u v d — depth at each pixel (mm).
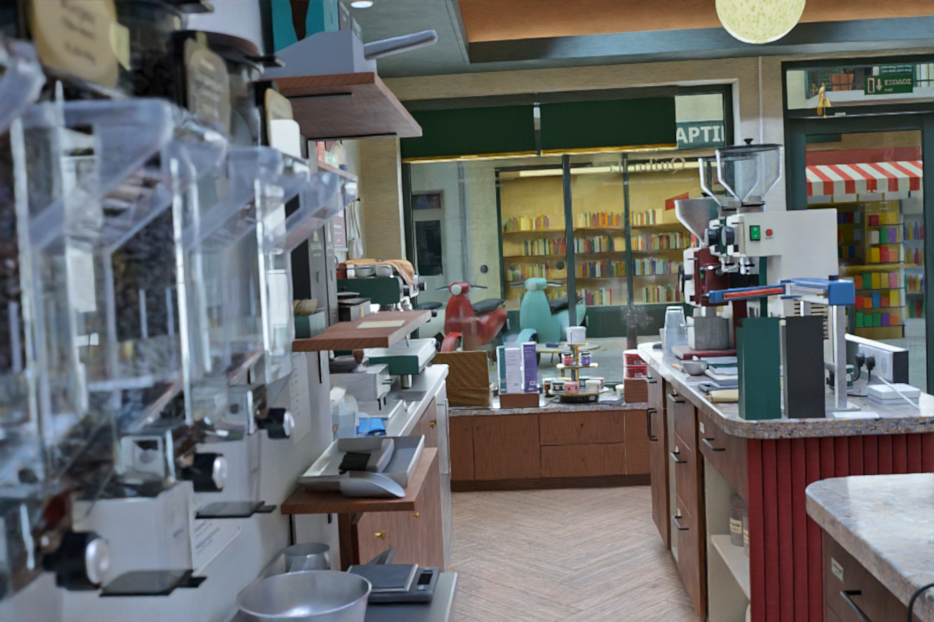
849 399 2779
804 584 2555
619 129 6099
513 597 4012
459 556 4596
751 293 2785
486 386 5840
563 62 5791
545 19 5789
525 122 6133
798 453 2532
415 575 1591
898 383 2883
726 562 3048
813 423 2494
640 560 4404
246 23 1613
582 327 5914
